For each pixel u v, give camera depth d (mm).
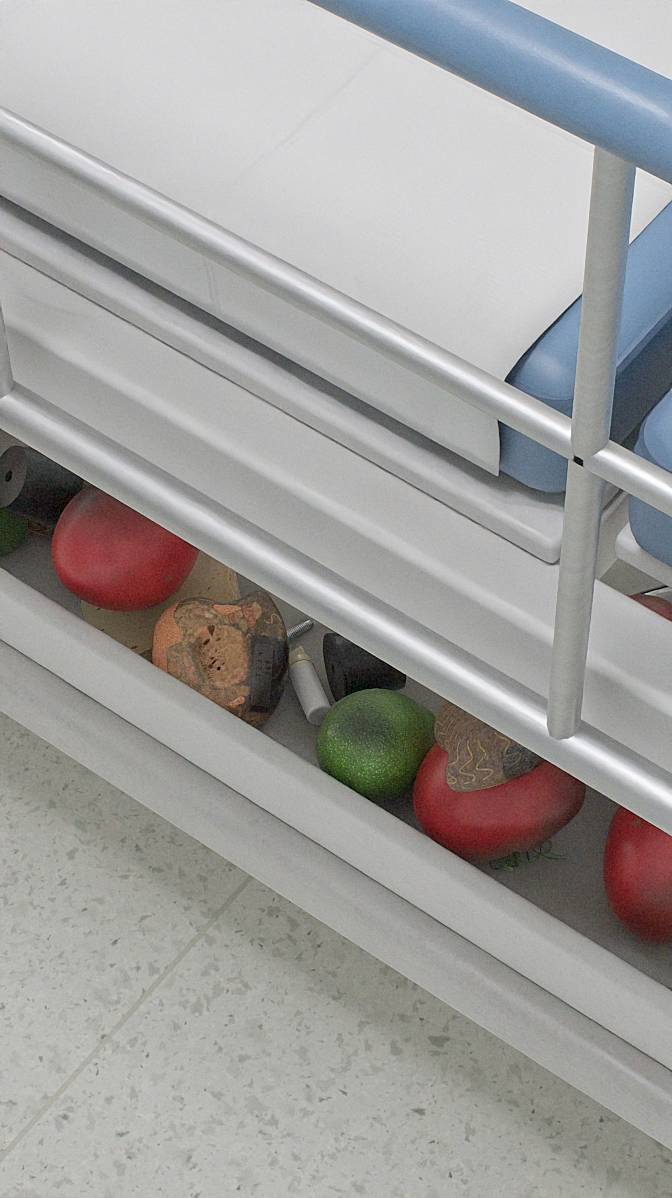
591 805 1660
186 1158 1815
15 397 1267
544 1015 1579
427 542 1193
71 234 1257
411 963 1621
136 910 1925
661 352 1167
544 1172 1806
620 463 1002
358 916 1626
